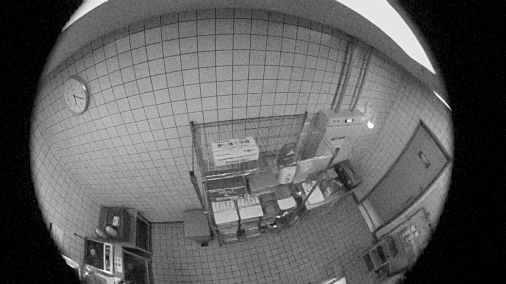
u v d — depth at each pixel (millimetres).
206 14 610
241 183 989
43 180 471
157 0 243
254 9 632
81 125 760
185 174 1387
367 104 1275
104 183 1225
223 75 883
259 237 1909
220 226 1409
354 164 2209
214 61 812
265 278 1549
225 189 962
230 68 863
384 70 1037
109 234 1196
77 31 145
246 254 1840
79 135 799
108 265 756
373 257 1292
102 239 1158
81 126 764
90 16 119
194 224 1679
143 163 1183
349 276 1329
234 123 1061
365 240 1752
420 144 1089
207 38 709
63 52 220
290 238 2013
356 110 1301
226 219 1340
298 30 753
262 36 759
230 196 1033
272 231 2116
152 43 636
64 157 840
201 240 1835
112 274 729
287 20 701
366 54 903
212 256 1790
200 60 788
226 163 790
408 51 130
